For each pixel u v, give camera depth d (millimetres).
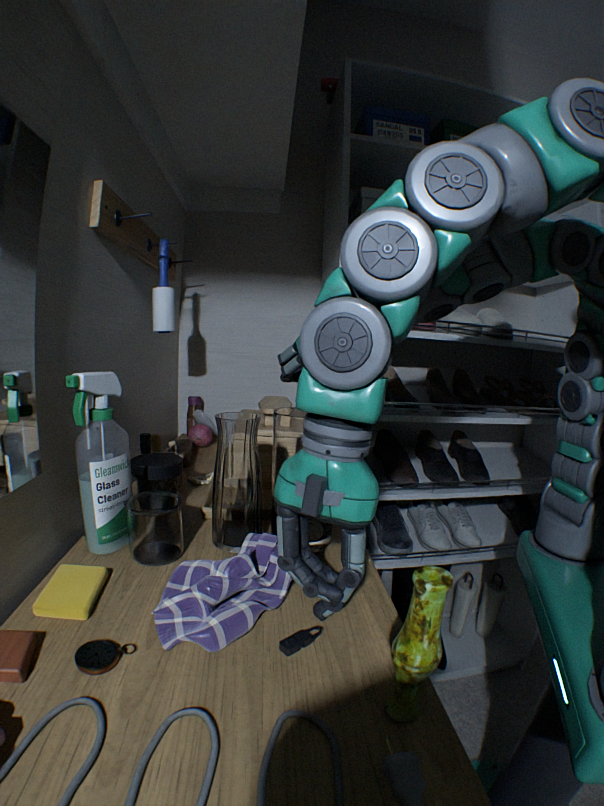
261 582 443
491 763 807
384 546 1128
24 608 351
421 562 1097
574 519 604
